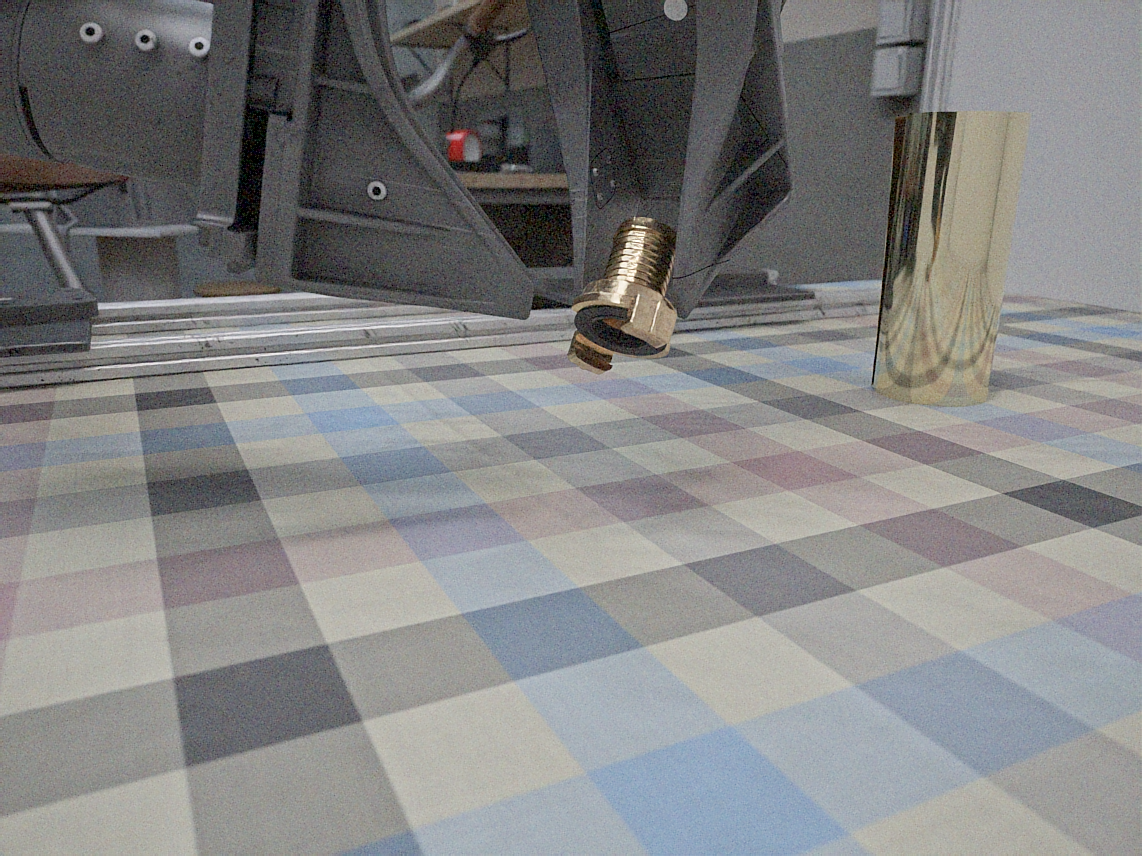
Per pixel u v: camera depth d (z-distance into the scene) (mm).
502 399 476
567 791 181
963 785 185
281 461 374
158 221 1667
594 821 173
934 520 322
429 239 284
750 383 518
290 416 439
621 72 333
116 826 170
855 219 1514
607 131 330
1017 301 849
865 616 253
